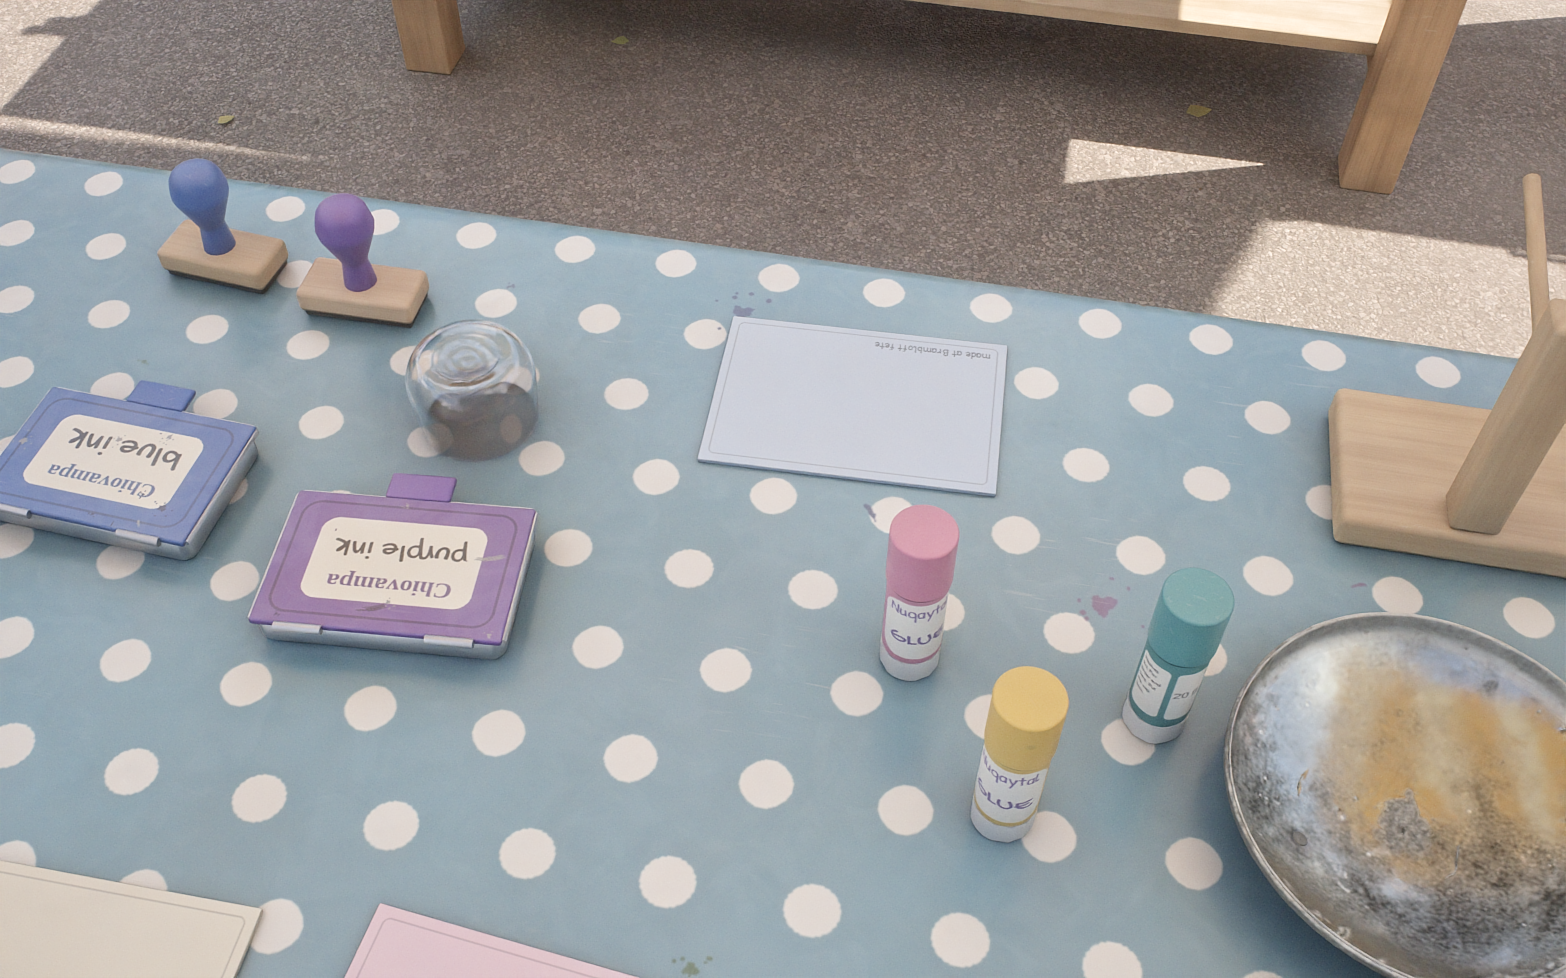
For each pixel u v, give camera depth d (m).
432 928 0.586
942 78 2.159
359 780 0.631
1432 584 0.697
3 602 0.691
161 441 0.731
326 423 0.764
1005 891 0.598
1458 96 2.132
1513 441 0.642
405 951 0.580
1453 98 2.129
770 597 0.693
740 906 0.595
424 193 1.993
